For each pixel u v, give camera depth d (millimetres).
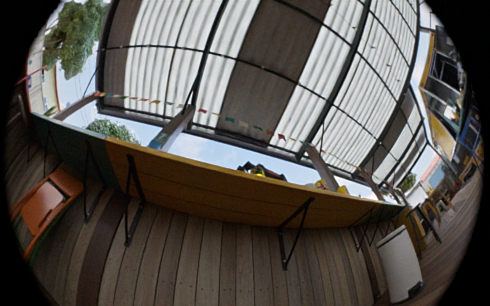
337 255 774
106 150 439
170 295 372
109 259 345
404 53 974
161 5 942
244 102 2100
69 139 365
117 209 547
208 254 603
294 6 1060
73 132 346
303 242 822
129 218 560
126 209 464
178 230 643
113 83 1598
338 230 981
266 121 2320
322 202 685
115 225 481
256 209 692
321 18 1159
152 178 546
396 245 443
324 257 745
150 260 460
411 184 6704
